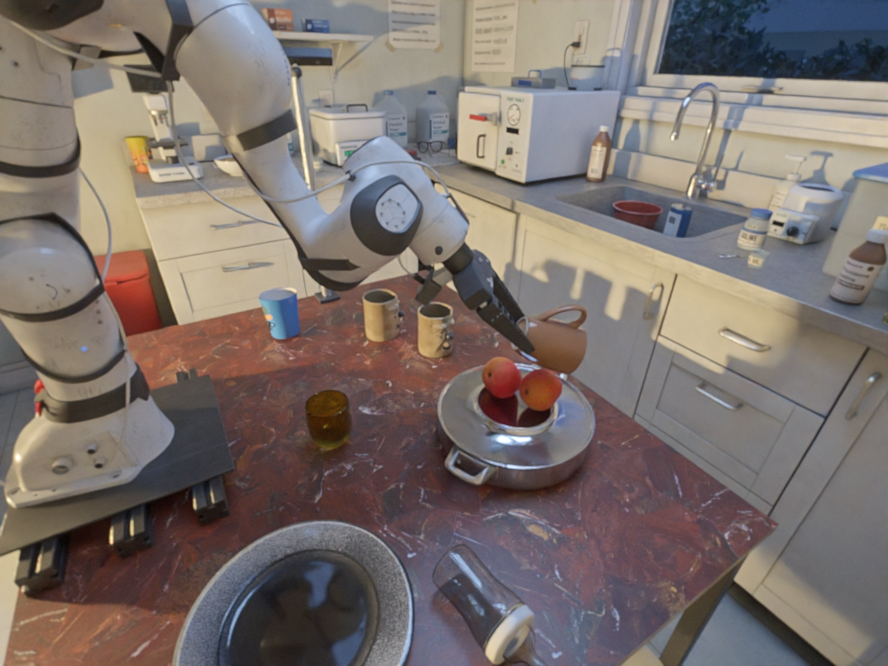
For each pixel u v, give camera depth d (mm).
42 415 673
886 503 893
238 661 521
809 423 968
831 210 1153
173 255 1626
